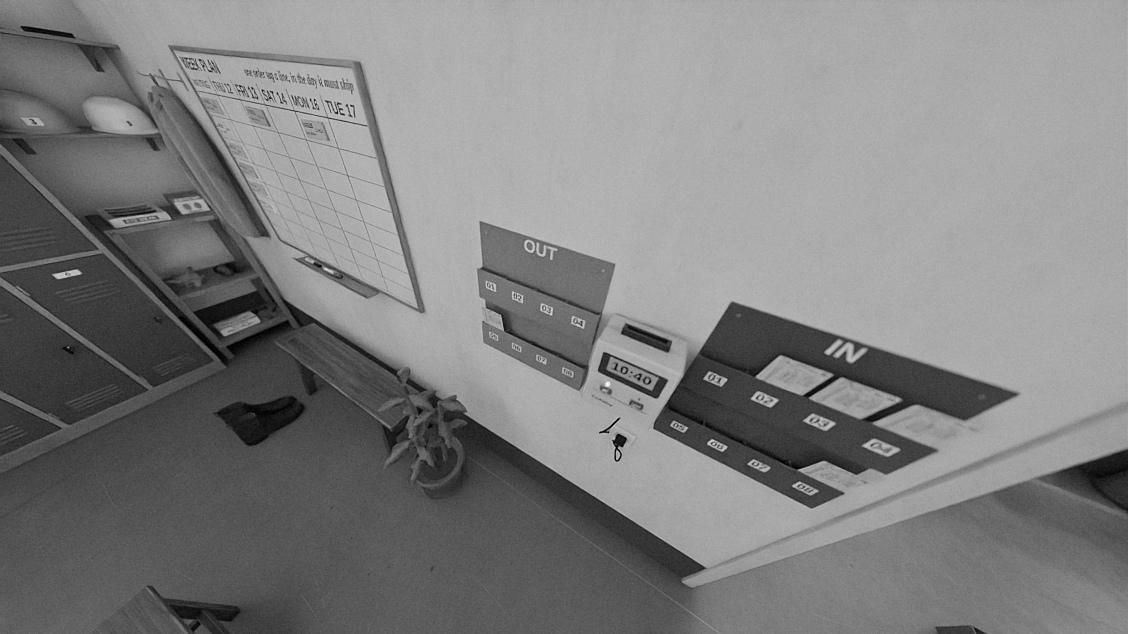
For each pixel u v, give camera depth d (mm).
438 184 743
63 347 1325
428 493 1429
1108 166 281
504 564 1254
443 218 803
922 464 515
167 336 1616
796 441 616
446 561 1241
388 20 573
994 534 1583
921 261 380
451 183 719
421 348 1369
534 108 522
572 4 418
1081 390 370
